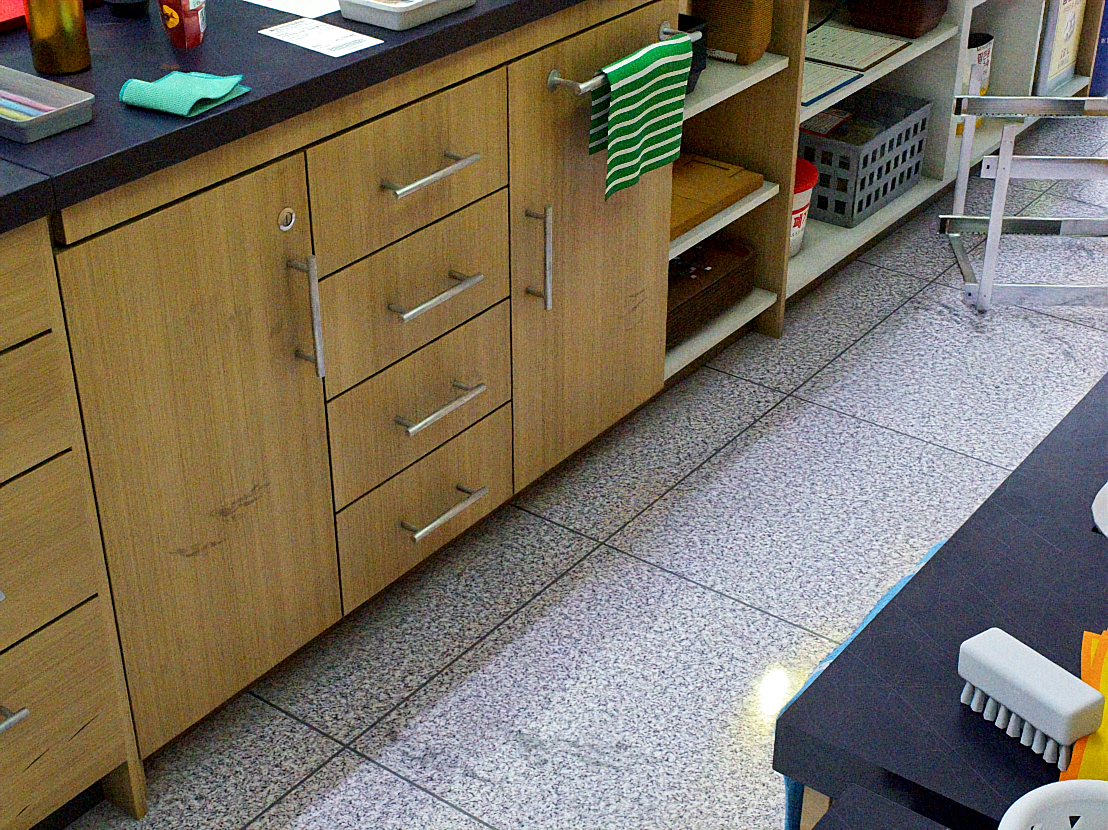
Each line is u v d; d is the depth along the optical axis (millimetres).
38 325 1763
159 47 2052
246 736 2288
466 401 2384
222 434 2050
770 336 3309
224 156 1906
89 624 1964
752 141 3142
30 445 1805
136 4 2148
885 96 3712
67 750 2001
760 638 2474
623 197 2640
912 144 3636
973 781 924
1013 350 3258
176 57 2019
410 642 2467
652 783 2206
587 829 2133
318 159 2036
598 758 2249
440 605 2545
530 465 2664
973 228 3692
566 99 2427
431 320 2327
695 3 2970
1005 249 3666
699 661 2427
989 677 951
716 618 2516
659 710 2334
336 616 2363
